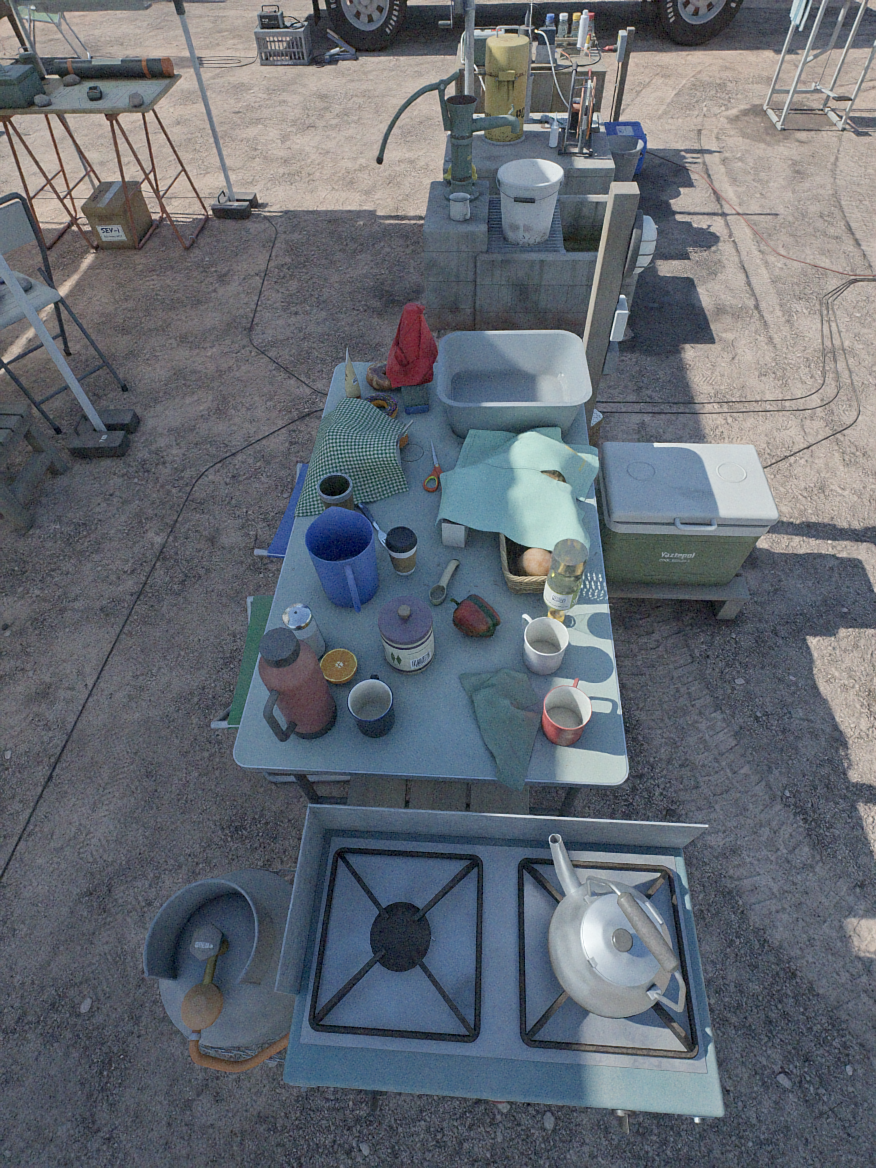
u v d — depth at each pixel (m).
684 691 1.899
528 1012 0.872
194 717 1.894
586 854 0.993
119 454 2.596
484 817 0.918
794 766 1.754
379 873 0.985
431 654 1.167
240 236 3.768
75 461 2.600
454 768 1.069
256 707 1.147
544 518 1.323
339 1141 1.308
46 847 1.679
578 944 0.796
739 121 4.648
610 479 1.788
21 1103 1.360
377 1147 1.301
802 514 2.314
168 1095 1.361
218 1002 1.039
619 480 1.782
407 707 1.139
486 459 1.509
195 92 5.398
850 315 3.084
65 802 1.750
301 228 3.809
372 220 3.846
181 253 3.660
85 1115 1.345
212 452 2.610
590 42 3.744
